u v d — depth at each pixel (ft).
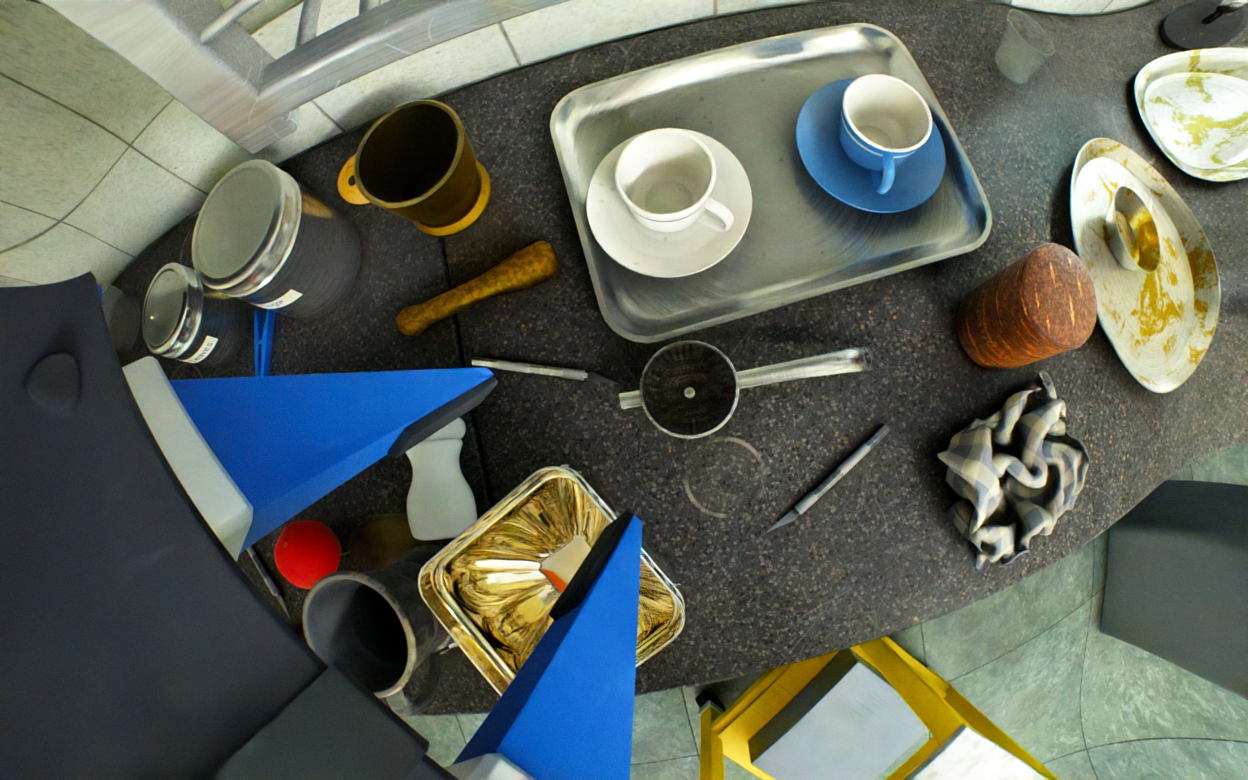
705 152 1.373
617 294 1.575
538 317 1.615
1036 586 3.589
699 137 1.554
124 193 1.464
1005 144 1.500
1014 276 1.124
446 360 1.634
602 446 1.538
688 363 1.507
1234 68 1.365
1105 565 3.454
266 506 0.221
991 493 1.216
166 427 0.195
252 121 0.386
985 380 1.420
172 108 1.250
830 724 2.768
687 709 3.859
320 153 1.820
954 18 1.583
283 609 1.596
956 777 1.243
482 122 1.738
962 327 1.411
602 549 0.368
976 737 1.270
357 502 1.610
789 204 1.561
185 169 1.605
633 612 0.337
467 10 0.357
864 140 1.322
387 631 1.409
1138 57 1.449
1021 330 1.125
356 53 0.362
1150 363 1.311
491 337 1.625
